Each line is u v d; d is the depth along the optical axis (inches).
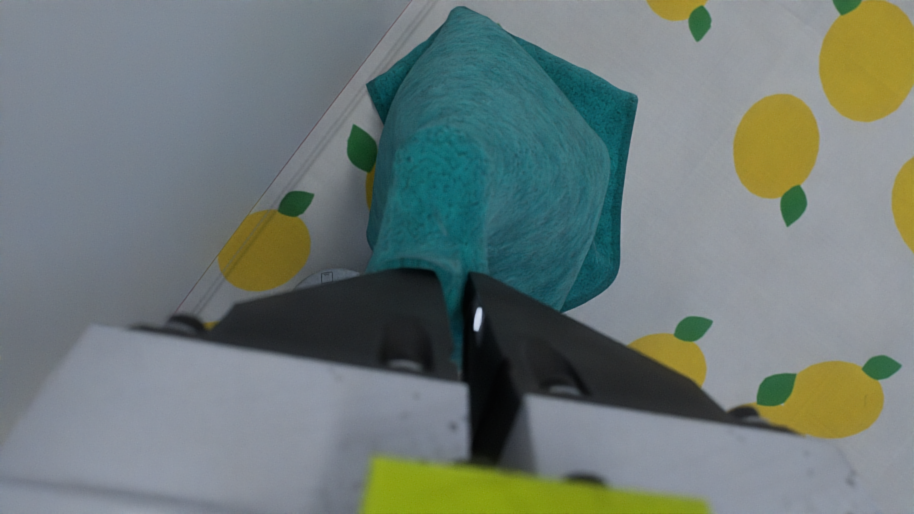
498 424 3.25
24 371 8.53
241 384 2.49
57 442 2.08
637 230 11.10
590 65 11.17
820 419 10.86
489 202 5.72
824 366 10.86
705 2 11.02
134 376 2.39
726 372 10.98
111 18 5.79
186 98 7.63
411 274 4.79
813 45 10.88
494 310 4.29
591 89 10.80
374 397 2.60
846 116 10.84
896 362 10.77
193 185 9.18
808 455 2.92
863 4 10.82
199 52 7.25
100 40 5.85
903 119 10.76
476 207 5.48
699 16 11.03
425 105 6.52
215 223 10.67
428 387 2.72
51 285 7.77
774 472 2.77
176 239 9.85
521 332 3.93
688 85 11.04
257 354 2.65
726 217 10.99
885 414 10.78
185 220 9.69
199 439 2.23
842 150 10.84
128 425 2.20
